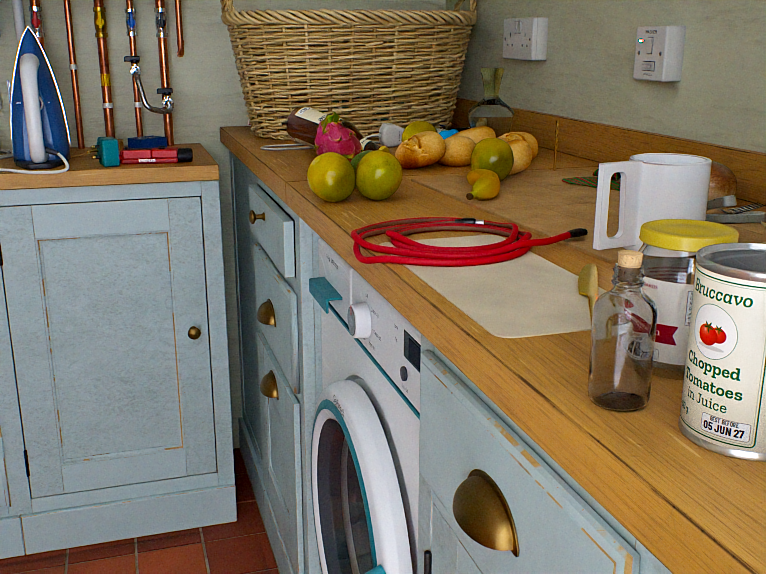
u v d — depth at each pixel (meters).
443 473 0.807
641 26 1.425
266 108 1.930
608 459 0.502
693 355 0.506
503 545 0.660
